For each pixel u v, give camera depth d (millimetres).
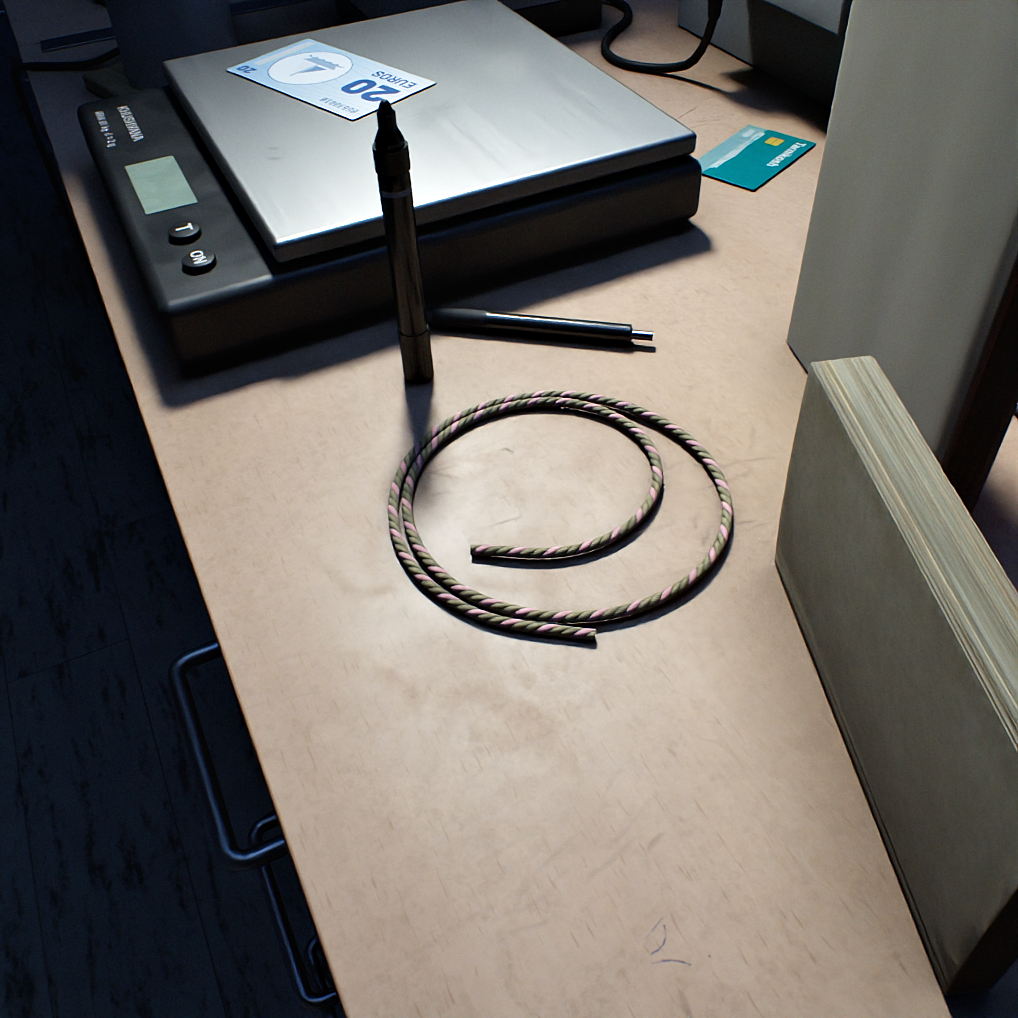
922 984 294
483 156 561
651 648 386
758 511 438
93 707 1510
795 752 351
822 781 343
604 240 588
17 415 2033
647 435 477
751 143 693
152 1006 1195
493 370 519
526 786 346
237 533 440
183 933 1257
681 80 782
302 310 525
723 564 416
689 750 354
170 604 1652
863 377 332
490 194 537
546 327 530
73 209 666
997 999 290
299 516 446
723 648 385
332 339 544
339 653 390
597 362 520
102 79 796
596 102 608
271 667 387
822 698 367
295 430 489
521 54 669
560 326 529
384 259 528
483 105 611
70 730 1481
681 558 419
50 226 2604
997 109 326
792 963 300
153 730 1476
